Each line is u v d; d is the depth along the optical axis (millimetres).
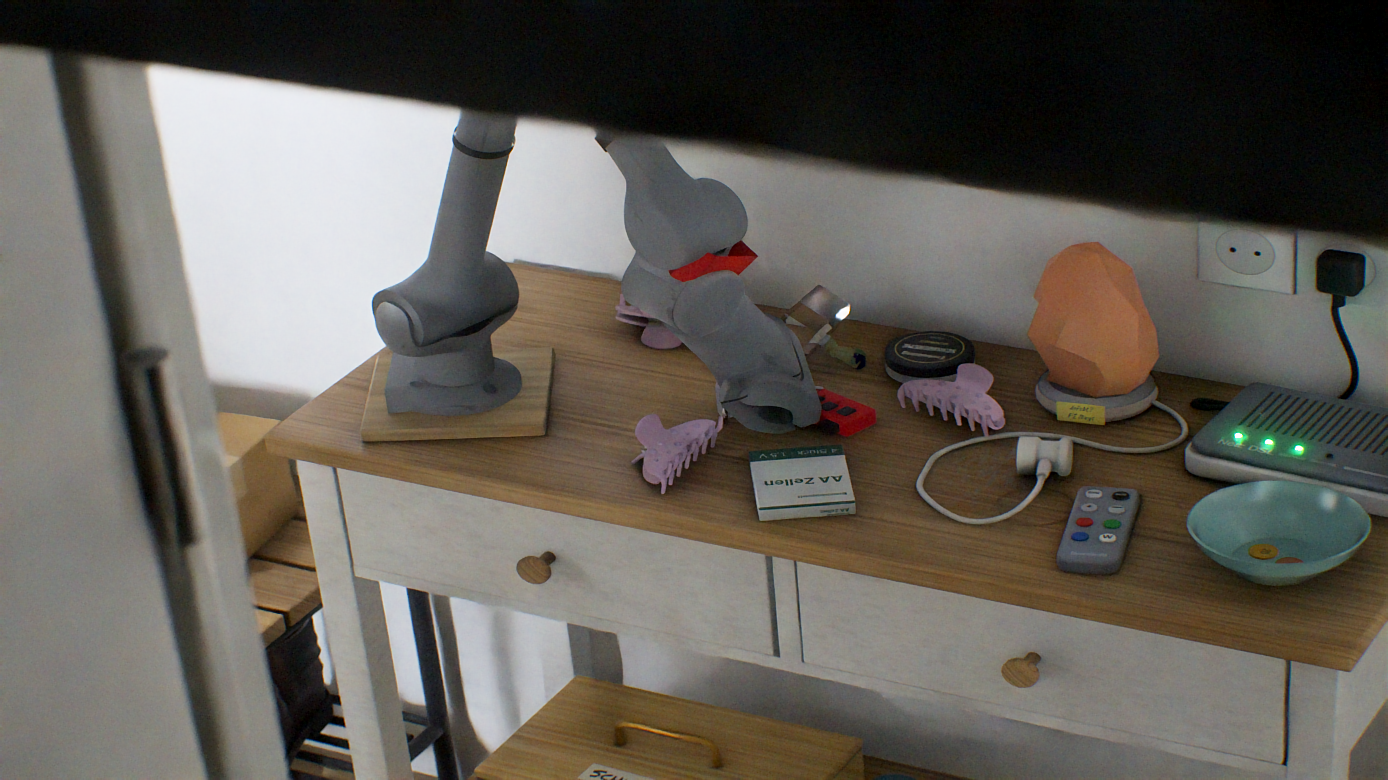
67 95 1006
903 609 2685
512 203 3145
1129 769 3193
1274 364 2849
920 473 2759
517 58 729
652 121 722
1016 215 2886
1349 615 2521
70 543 1021
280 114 3218
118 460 1057
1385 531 2628
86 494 1022
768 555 2695
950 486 2736
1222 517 2617
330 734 3718
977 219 2907
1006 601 2605
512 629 3481
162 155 1056
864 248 2983
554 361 2973
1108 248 2861
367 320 3322
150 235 1063
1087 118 670
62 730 1039
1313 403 2753
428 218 3206
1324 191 654
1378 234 654
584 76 723
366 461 2849
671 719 3212
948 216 2920
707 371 2945
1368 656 2610
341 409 2924
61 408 1002
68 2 782
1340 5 630
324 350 3374
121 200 1028
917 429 2826
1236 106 652
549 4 716
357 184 3223
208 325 3432
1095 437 2794
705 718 3210
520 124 3086
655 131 723
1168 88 657
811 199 2979
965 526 2677
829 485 2720
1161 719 2624
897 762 3290
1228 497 2622
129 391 1069
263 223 3312
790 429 2800
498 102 739
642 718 3217
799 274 3034
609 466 2802
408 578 2942
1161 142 665
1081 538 2617
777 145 710
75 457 1013
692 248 2540
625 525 2750
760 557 2725
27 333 979
